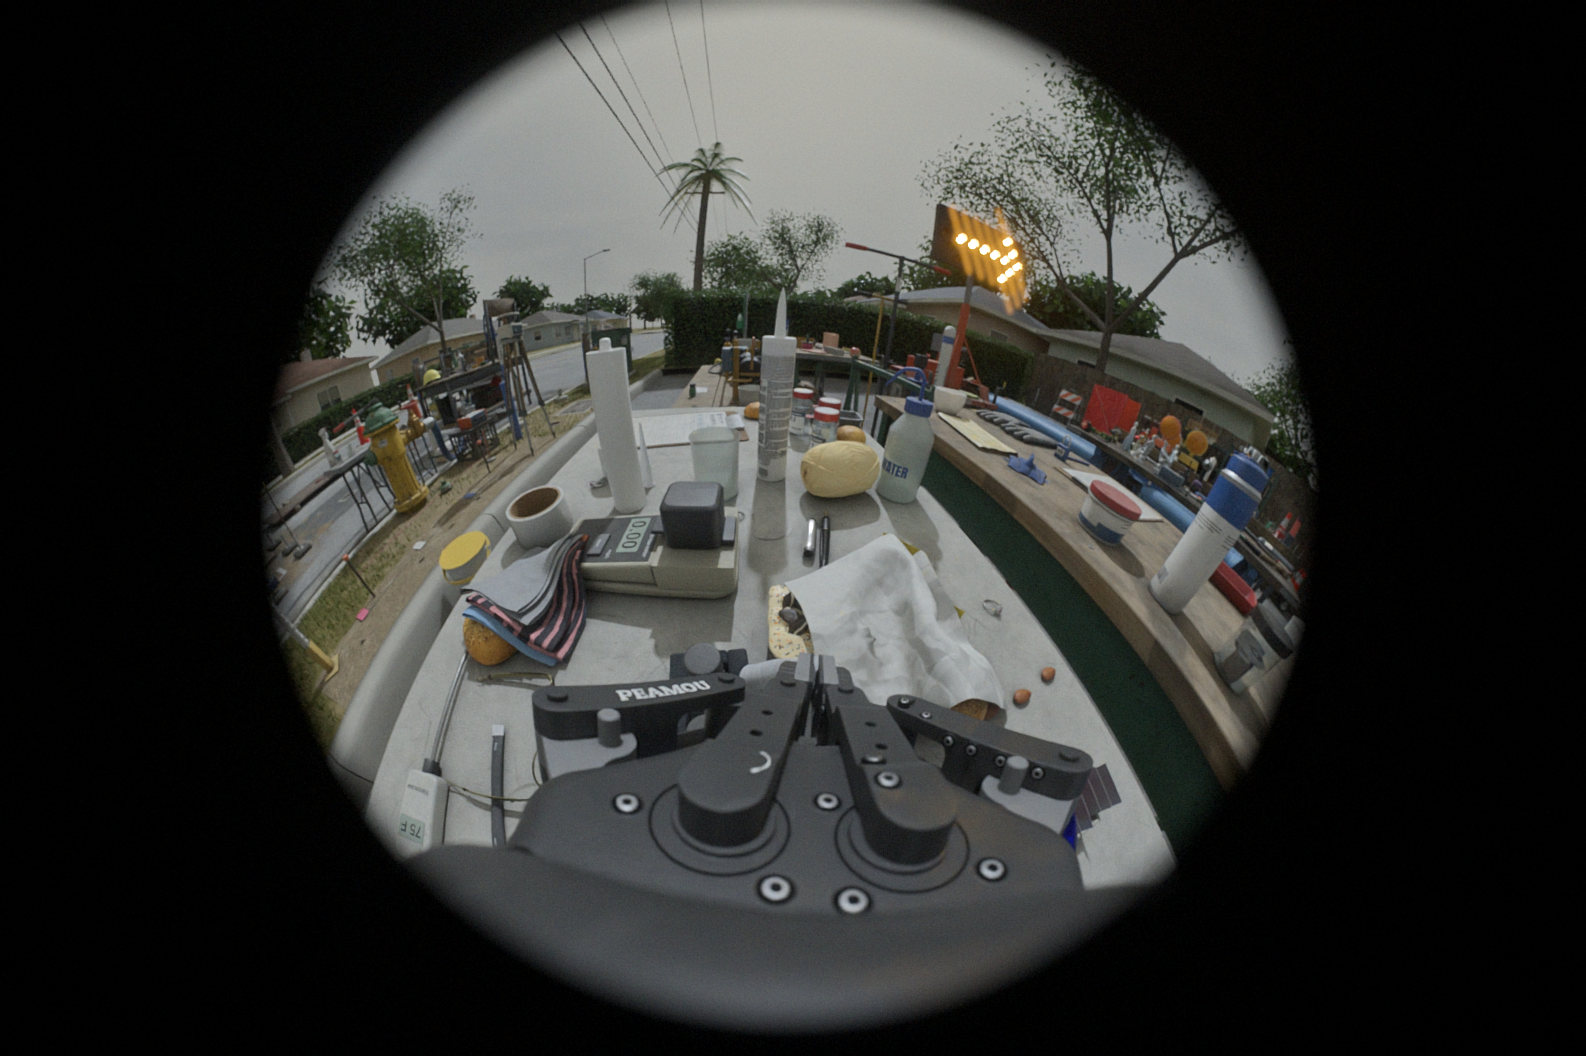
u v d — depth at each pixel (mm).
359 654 360
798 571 331
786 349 378
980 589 319
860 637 214
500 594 197
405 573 748
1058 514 373
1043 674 211
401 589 676
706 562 262
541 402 1898
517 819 86
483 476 1557
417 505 1138
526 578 233
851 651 202
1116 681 224
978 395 3963
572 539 273
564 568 244
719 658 167
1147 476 969
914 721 64
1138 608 204
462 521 1141
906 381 1240
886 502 469
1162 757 116
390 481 934
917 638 200
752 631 262
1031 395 6508
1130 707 190
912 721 64
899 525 419
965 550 380
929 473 716
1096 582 263
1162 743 125
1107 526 301
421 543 922
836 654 198
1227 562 1105
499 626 180
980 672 164
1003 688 210
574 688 52
